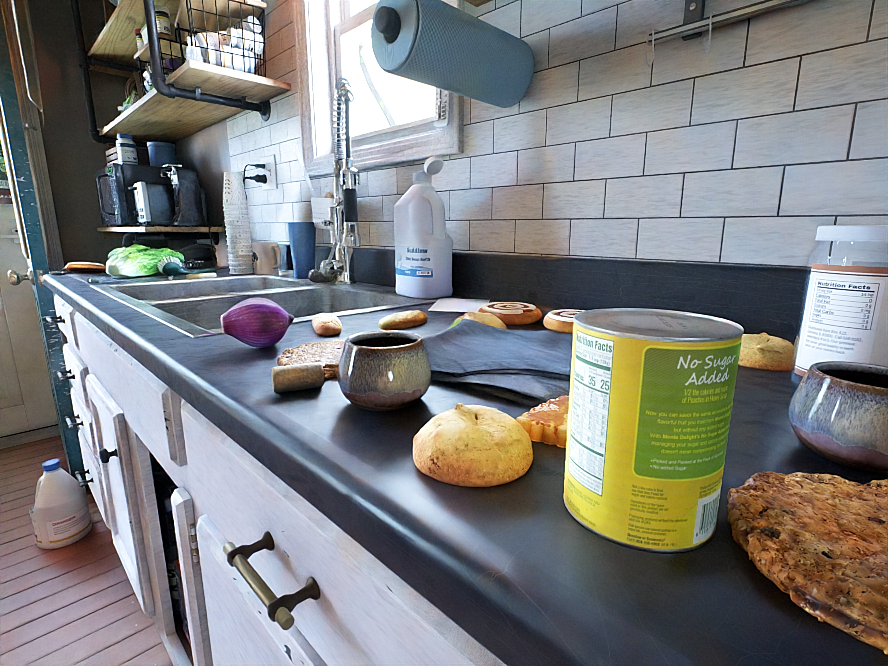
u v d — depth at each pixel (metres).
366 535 0.258
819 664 0.157
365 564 0.288
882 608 0.168
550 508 0.245
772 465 0.291
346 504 0.269
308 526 0.336
